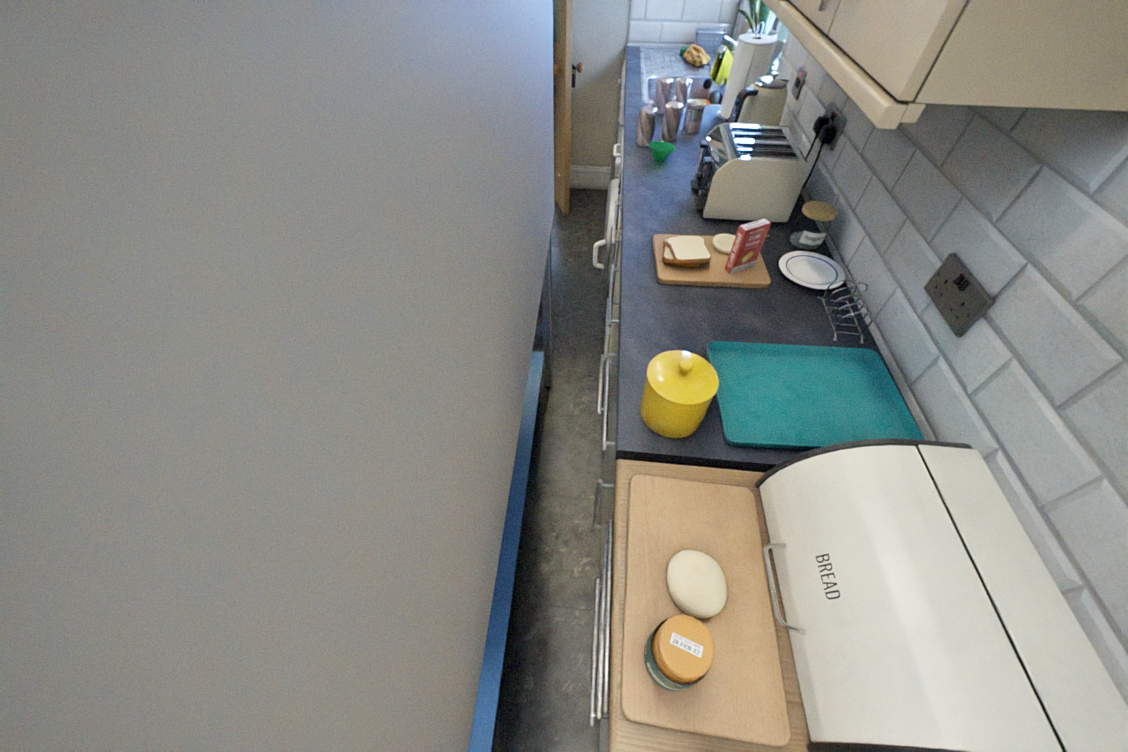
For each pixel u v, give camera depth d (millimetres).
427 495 363
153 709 130
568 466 1860
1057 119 677
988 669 487
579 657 1417
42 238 97
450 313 396
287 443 183
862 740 512
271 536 177
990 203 782
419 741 379
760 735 573
